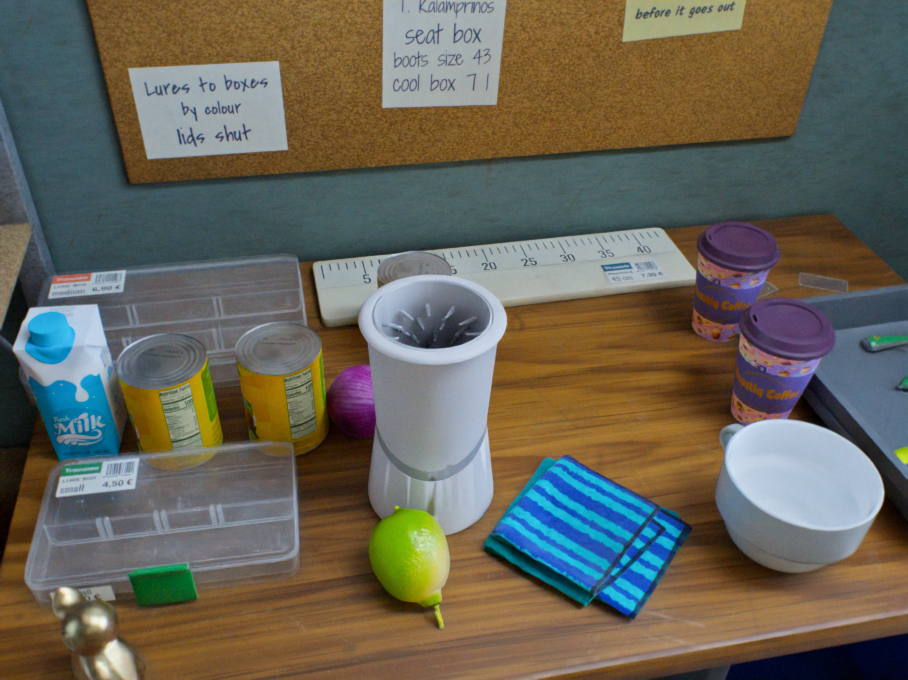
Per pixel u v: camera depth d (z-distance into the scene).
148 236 1.013
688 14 0.970
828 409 0.834
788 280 1.061
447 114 0.986
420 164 1.026
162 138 0.937
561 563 0.696
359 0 0.889
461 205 1.072
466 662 0.651
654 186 1.113
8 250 0.891
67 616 0.594
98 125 0.922
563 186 1.085
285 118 0.951
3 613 0.675
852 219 1.214
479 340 0.637
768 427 0.743
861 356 0.943
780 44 1.017
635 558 0.713
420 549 0.658
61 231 0.988
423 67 0.946
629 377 0.912
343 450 0.820
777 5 0.986
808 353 0.776
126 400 0.758
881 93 1.095
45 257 0.974
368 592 0.697
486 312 0.677
